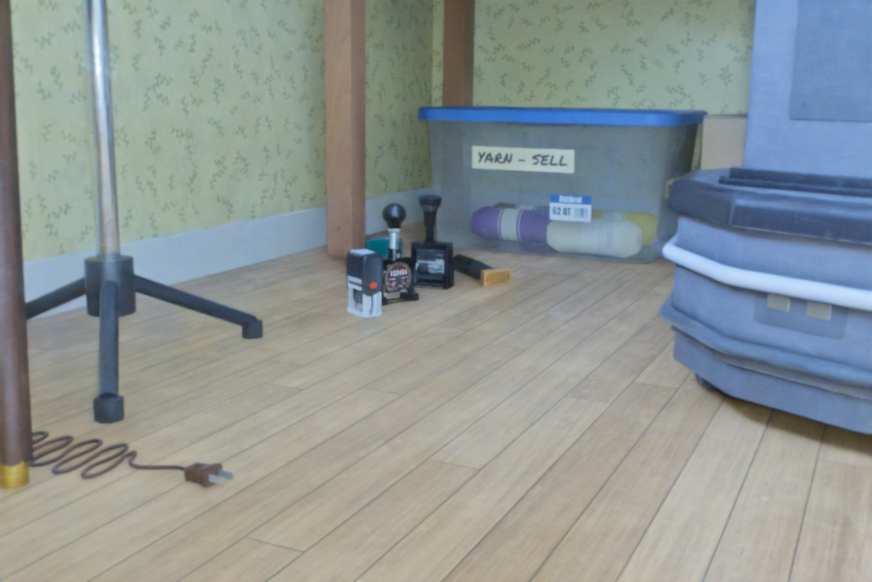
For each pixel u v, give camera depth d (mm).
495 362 1276
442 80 2653
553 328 1466
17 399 841
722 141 2006
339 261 2018
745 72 2313
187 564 722
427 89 2644
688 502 844
